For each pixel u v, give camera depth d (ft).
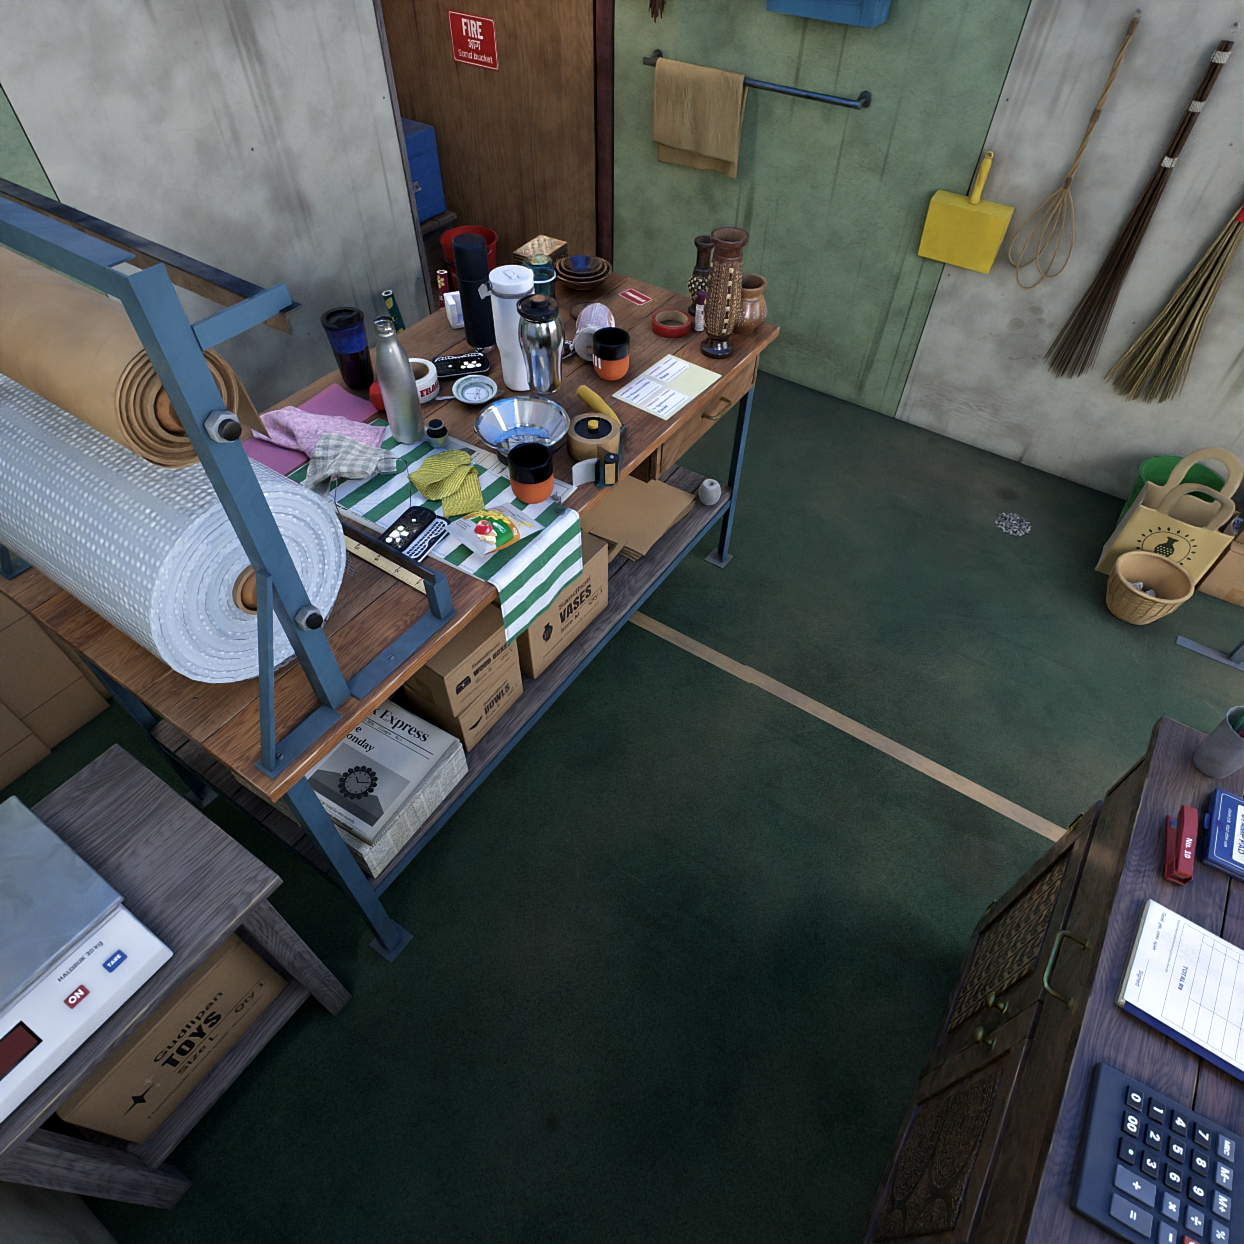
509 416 5.222
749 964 5.591
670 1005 5.404
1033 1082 3.068
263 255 6.766
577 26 9.180
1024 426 9.167
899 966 5.598
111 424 2.573
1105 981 2.869
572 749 6.737
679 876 6.010
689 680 7.244
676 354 6.047
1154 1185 2.417
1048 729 6.951
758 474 9.255
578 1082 5.089
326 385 5.691
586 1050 5.212
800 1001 5.434
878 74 7.776
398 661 4.020
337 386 5.607
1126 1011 2.802
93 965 3.433
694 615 7.774
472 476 4.938
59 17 4.935
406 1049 5.199
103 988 3.405
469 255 5.421
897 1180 4.210
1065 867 4.169
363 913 5.050
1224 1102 2.621
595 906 5.847
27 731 6.425
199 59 5.695
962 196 8.002
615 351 5.560
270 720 3.431
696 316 6.200
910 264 8.745
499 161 11.012
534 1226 4.598
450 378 5.778
